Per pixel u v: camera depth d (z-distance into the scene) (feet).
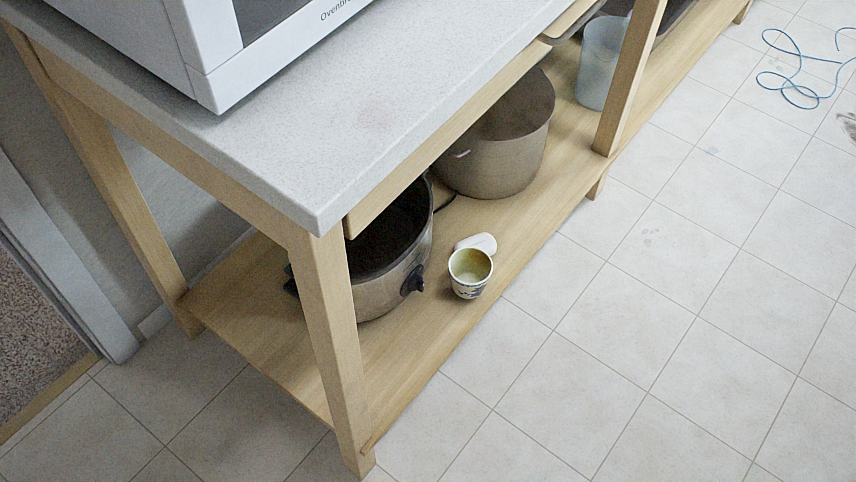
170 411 4.687
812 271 5.375
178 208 4.540
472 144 4.615
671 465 4.524
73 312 4.271
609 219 5.630
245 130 2.122
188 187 4.512
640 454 4.562
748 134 6.173
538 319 5.112
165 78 2.148
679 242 5.512
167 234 4.587
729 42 6.862
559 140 5.395
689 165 5.962
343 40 2.358
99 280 4.302
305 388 4.232
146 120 2.565
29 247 3.713
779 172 5.931
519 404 4.744
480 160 4.717
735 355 4.969
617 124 5.010
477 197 5.040
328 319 2.714
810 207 5.724
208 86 1.992
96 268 4.228
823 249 5.491
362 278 4.013
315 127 2.133
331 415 3.745
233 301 4.564
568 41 6.044
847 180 5.890
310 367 4.309
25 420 4.631
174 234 4.644
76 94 2.905
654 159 5.996
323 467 4.490
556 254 5.434
